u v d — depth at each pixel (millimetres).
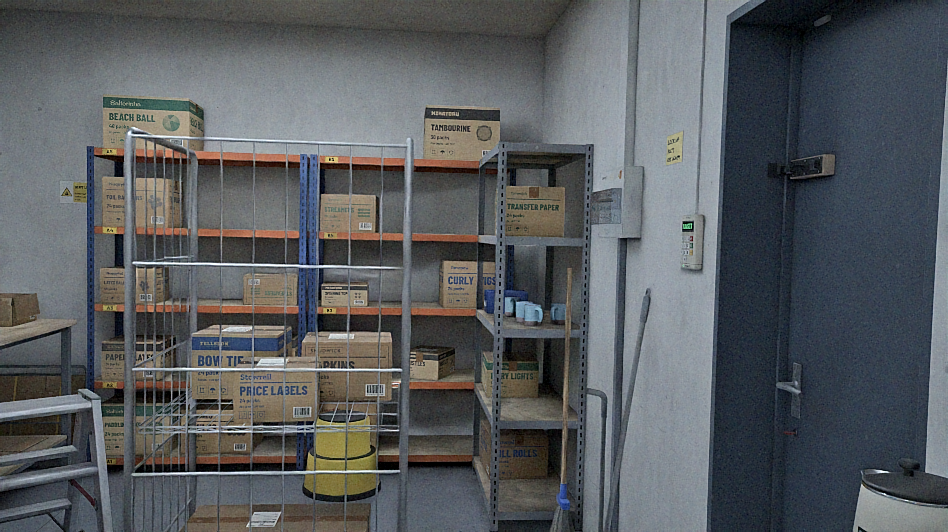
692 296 2383
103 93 4737
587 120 3778
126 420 2175
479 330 4548
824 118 2046
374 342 2592
